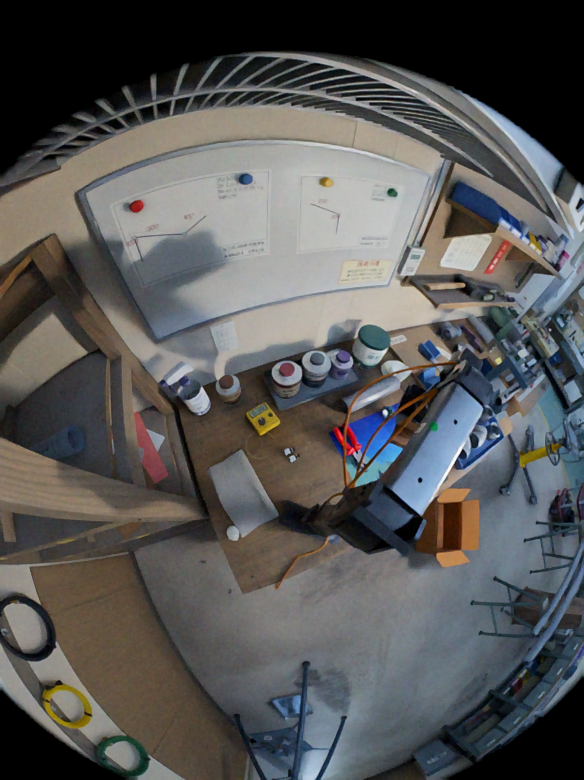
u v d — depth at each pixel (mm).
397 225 409
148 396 616
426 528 1296
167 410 726
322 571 1307
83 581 695
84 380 396
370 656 1045
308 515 522
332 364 757
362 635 1122
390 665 995
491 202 203
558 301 1334
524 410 837
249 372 820
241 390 761
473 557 1304
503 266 612
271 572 583
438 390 302
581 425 1793
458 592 1201
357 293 654
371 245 467
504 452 1650
